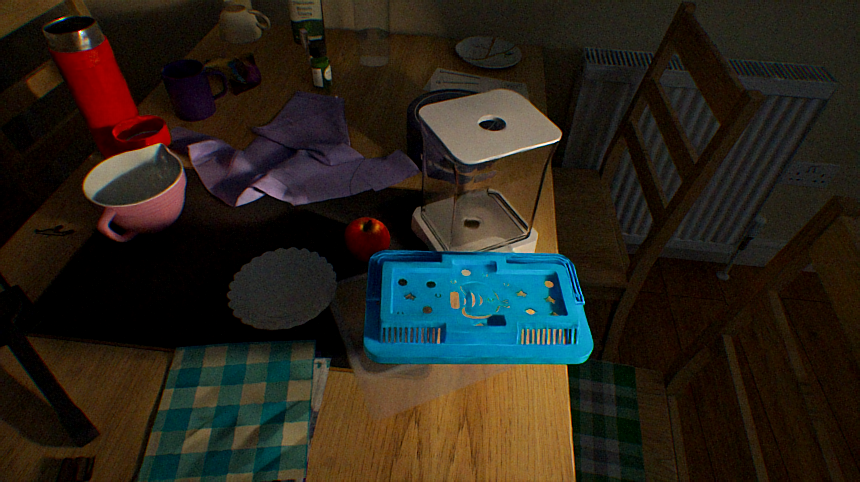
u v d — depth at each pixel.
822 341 1.651
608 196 1.448
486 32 1.404
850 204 0.680
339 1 1.389
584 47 1.370
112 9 1.473
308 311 0.715
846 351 1.627
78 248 0.814
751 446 0.743
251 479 0.576
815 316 1.720
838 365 1.590
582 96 1.373
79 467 0.575
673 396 1.024
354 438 0.615
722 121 0.942
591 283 1.205
